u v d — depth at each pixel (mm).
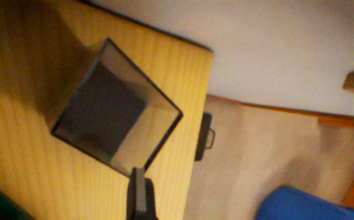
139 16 211
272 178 1979
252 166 1774
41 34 188
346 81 272
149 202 127
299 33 182
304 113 1037
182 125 290
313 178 2350
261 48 237
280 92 567
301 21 161
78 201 264
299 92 507
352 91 279
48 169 233
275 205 1966
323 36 181
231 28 197
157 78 249
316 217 1714
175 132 289
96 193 271
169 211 342
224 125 1461
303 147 2018
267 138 1724
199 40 250
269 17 164
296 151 1989
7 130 203
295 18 158
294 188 2170
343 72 277
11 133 206
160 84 254
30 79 197
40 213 248
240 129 1546
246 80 474
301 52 228
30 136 214
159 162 296
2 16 174
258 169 1828
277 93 599
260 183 1922
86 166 251
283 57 256
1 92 191
